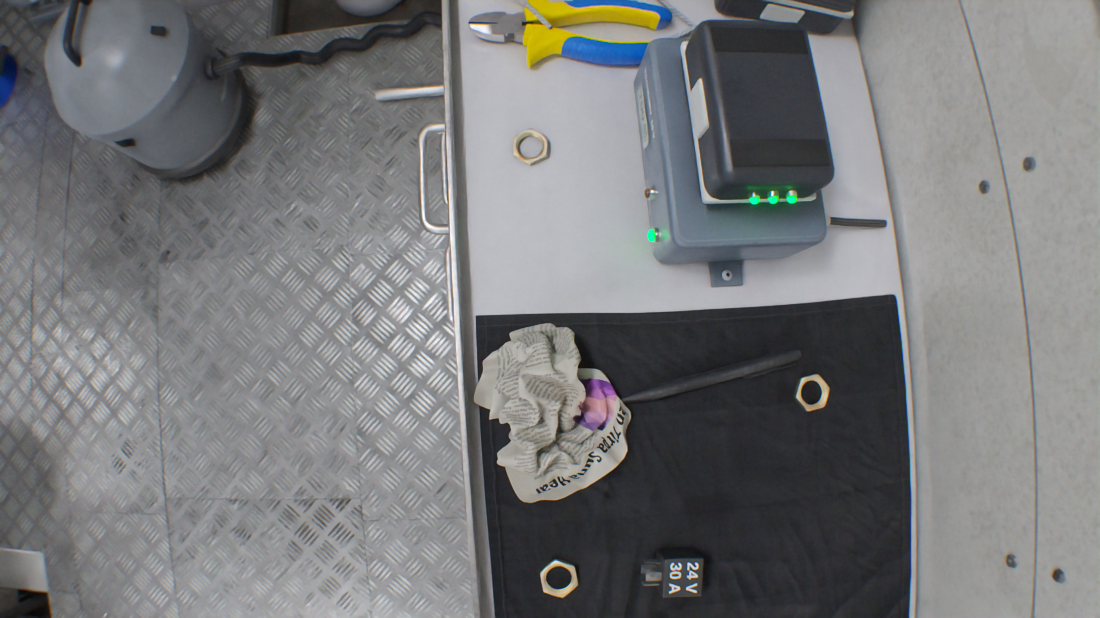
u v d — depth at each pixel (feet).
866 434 1.365
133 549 4.262
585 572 1.335
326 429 4.360
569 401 1.312
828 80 1.455
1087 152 0.798
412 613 4.231
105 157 4.571
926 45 1.198
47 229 4.513
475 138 1.436
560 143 1.435
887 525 1.342
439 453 4.345
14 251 4.496
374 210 4.515
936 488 1.289
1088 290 0.828
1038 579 0.928
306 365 4.404
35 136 4.599
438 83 4.500
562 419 1.305
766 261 1.408
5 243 4.504
